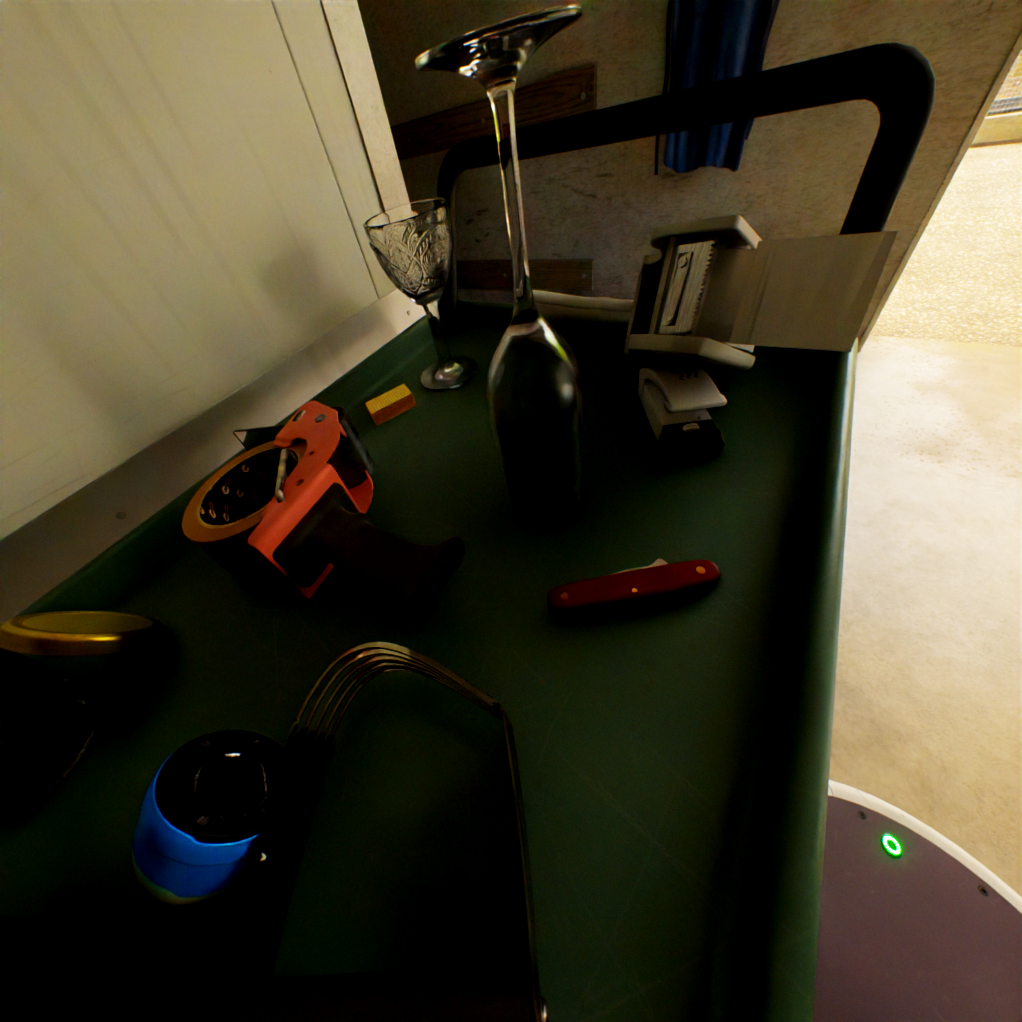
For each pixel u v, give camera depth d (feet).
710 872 0.447
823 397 0.887
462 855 0.502
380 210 1.526
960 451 3.688
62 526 1.008
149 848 0.431
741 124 4.241
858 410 4.313
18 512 0.942
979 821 2.099
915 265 6.166
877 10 3.414
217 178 1.080
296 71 1.172
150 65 0.919
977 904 1.451
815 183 4.288
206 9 0.970
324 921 0.486
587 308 1.177
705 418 0.884
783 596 0.635
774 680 0.554
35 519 0.964
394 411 1.280
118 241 0.955
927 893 1.492
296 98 1.183
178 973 0.481
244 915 0.506
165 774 0.477
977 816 2.113
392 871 0.505
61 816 0.638
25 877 0.588
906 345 4.895
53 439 0.957
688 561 0.676
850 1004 1.363
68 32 0.811
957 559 3.034
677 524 0.778
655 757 0.530
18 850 0.616
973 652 2.610
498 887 0.475
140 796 0.634
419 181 7.217
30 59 0.783
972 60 3.302
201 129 1.024
